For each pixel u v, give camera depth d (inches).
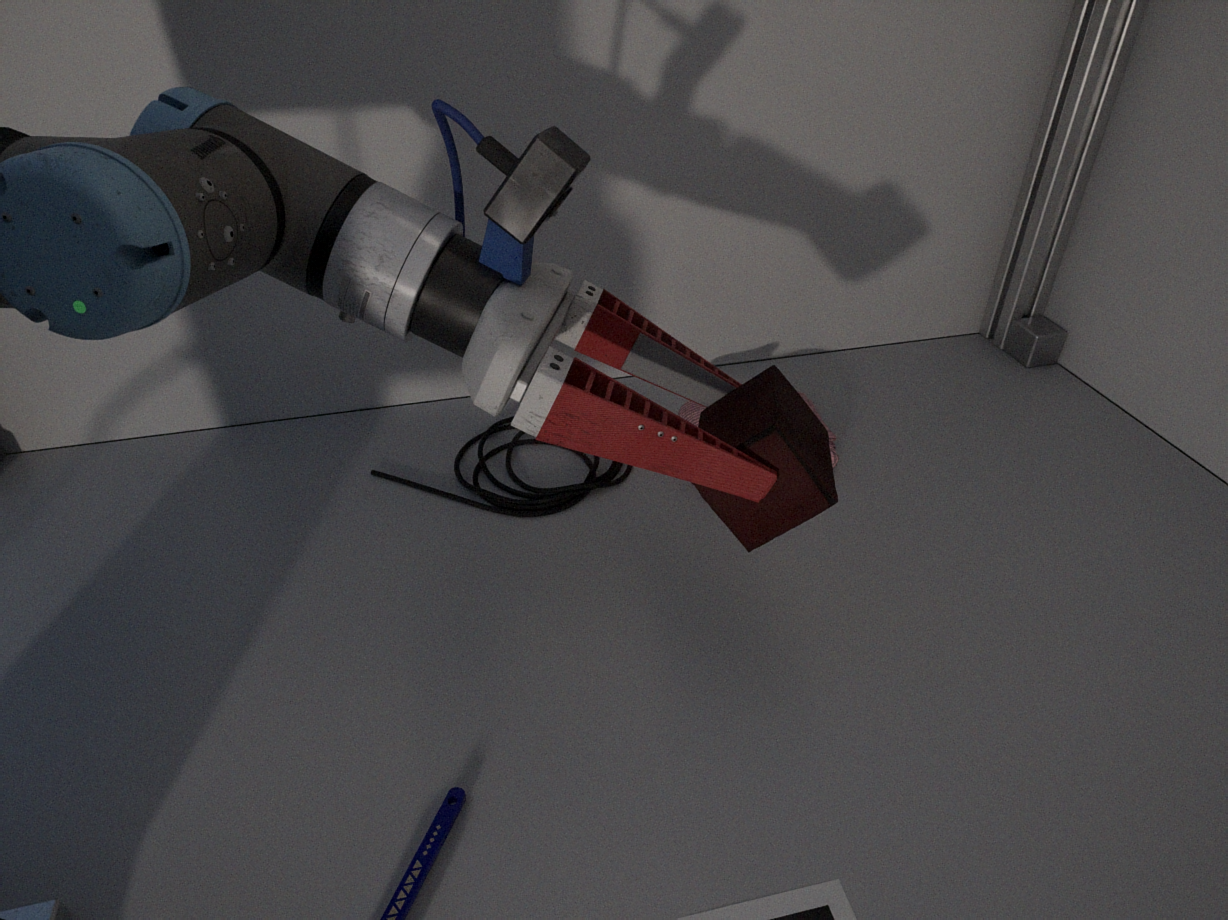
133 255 10.54
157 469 26.65
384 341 28.30
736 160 27.59
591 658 20.19
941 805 16.98
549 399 13.10
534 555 23.25
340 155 24.55
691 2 24.44
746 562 22.99
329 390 28.86
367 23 22.77
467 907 15.33
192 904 15.38
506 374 13.08
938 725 18.58
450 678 19.70
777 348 32.43
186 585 22.30
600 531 24.09
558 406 13.17
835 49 26.25
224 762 17.84
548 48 24.23
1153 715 18.79
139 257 10.62
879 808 16.93
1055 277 31.72
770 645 20.52
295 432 28.41
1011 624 21.08
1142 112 27.03
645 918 15.16
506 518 24.59
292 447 27.66
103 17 21.28
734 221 28.85
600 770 17.66
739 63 25.79
